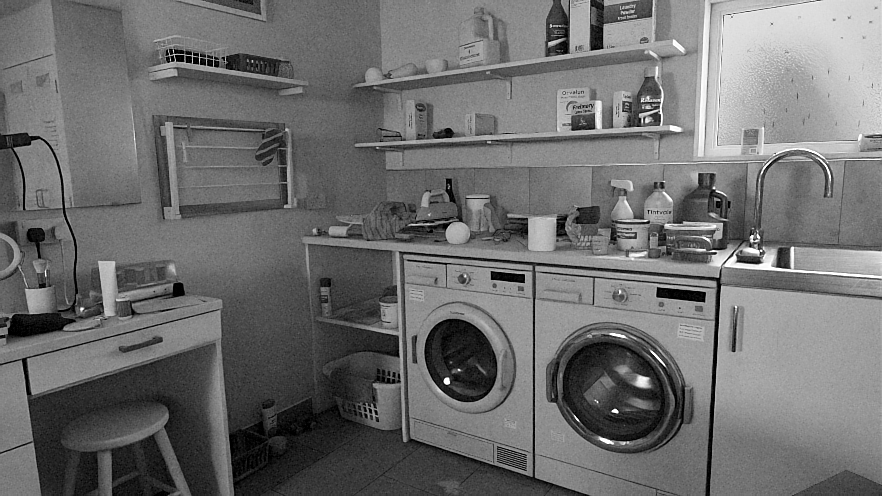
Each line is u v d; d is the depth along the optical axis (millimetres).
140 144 1964
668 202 2010
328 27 2670
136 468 1902
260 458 2311
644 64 2262
